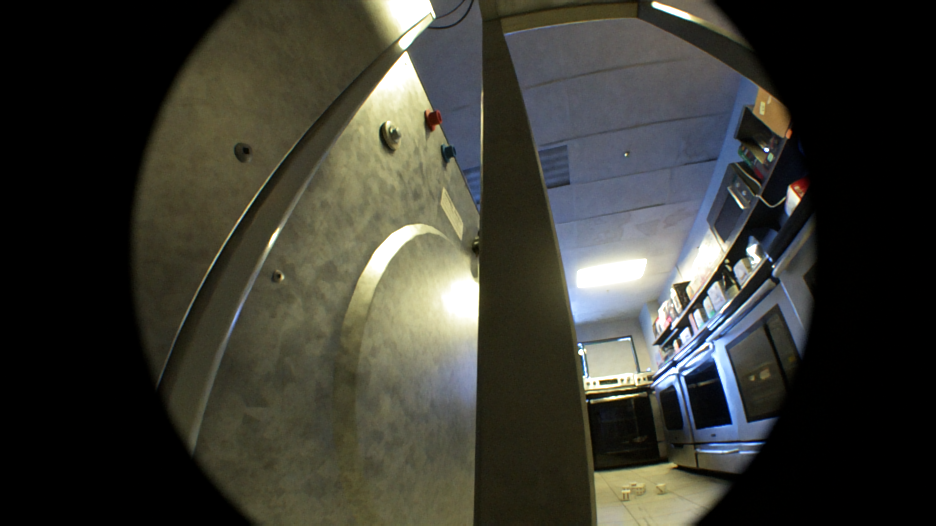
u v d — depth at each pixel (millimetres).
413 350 290
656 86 1990
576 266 4266
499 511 50
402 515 202
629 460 2513
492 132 145
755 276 870
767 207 1642
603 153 2610
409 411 258
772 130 1261
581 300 5223
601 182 2913
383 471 199
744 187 1724
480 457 59
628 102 2150
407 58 429
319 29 129
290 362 156
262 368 136
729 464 1019
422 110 464
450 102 2274
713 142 2331
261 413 127
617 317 5929
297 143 116
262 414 127
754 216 1737
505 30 388
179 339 57
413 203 375
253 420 121
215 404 103
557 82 2080
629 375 3529
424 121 466
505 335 76
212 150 73
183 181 62
